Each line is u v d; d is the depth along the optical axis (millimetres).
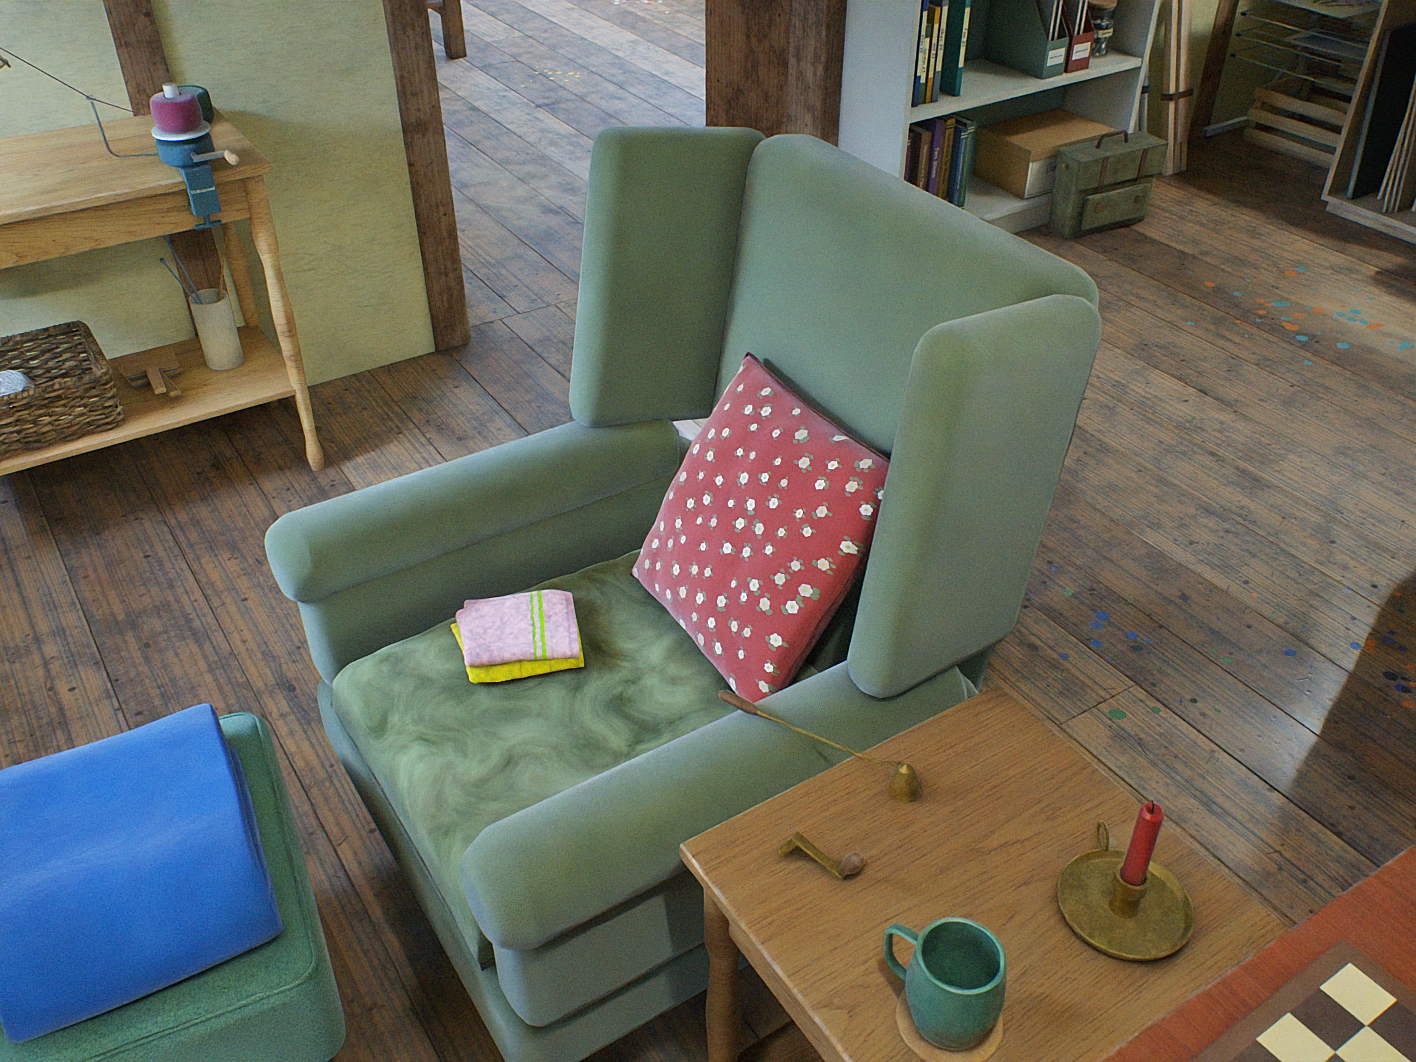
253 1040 1481
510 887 1286
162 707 2312
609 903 1345
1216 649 2434
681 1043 1782
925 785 1366
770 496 1670
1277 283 3679
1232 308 3557
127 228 2431
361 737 1759
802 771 1431
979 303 1468
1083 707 2308
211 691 2344
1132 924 1221
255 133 2843
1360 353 3350
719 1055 1486
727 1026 1447
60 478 2895
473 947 1518
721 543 1712
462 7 6012
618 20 5847
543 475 1888
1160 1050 1015
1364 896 1133
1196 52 4407
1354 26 4533
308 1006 1492
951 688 1526
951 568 1406
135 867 1455
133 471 2918
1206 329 3460
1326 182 4022
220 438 3029
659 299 1857
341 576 1765
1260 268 3758
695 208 1799
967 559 1421
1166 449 2988
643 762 1402
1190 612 2520
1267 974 1070
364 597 1808
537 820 1334
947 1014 1074
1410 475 2899
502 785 1597
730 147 1777
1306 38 4312
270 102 2827
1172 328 3465
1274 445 3000
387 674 1760
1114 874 1214
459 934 1575
